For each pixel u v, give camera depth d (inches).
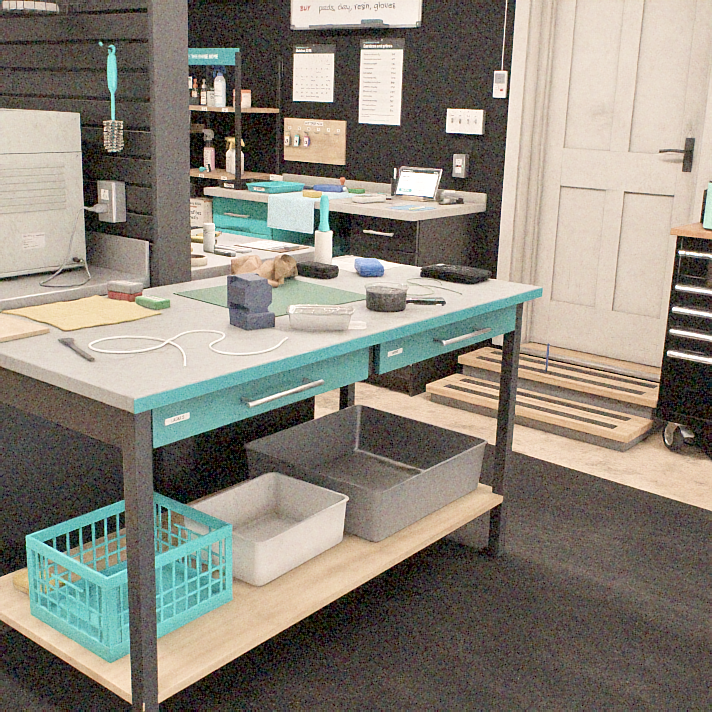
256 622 87.29
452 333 100.77
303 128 215.87
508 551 121.39
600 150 179.41
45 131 100.84
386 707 89.64
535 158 185.10
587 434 160.94
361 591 110.46
